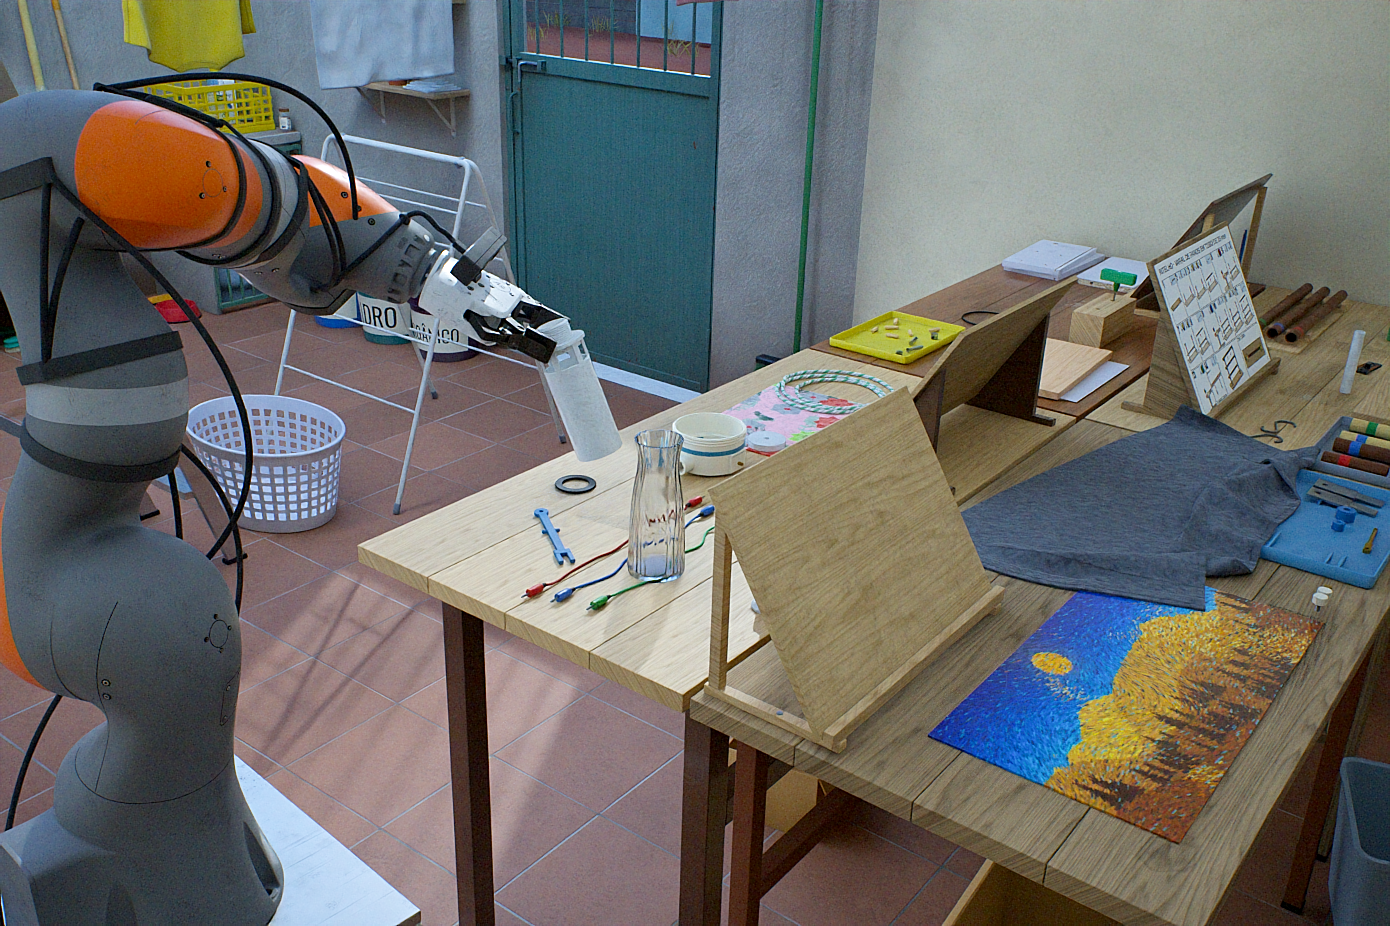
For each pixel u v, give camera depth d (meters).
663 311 4.654
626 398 4.698
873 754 1.459
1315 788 2.295
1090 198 3.534
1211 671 1.633
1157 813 1.376
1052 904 2.171
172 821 1.287
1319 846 2.517
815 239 4.111
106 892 1.288
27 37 4.917
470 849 2.166
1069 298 3.163
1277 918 2.379
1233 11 3.183
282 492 3.576
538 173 4.822
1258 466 2.166
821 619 1.505
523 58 4.676
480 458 4.167
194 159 1.117
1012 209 3.679
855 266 4.051
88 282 1.162
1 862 1.291
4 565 1.206
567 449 4.253
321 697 2.925
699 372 4.638
